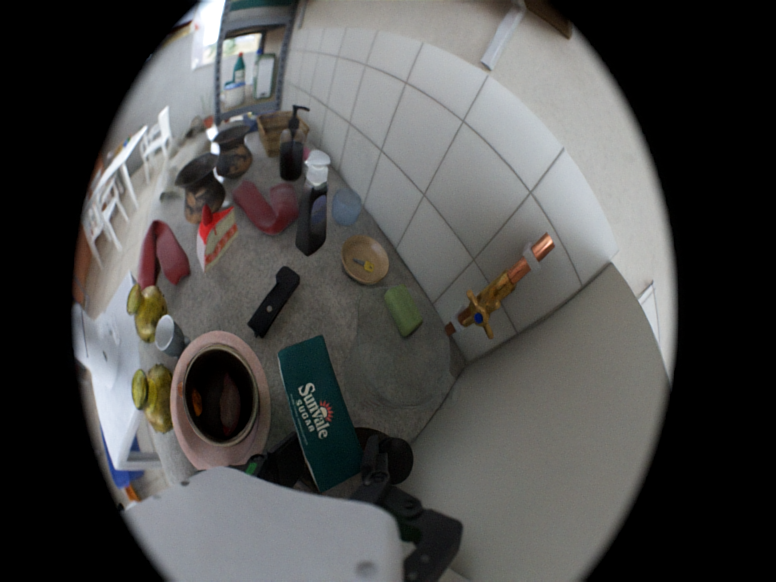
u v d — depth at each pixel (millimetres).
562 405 101
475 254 306
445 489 151
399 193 387
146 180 908
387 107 306
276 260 338
